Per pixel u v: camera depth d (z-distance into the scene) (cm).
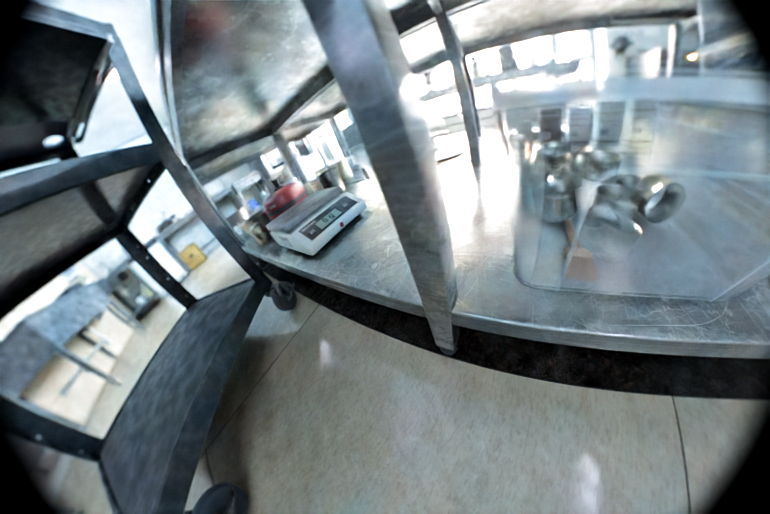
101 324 81.1
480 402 22.2
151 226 187.9
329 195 53.3
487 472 13.0
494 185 41.4
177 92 20.6
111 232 28.8
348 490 15.3
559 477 8.1
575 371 17.9
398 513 11.3
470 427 19.5
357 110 9.6
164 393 19.6
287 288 62.1
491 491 10.6
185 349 31.2
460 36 55.2
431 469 16.0
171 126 33.0
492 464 13.7
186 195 29.7
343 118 616.3
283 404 31.5
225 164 114.9
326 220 47.7
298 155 352.4
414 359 33.6
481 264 24.1
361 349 39.7
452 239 31.0
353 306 52.4
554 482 7.9
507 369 24.5
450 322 21.7
